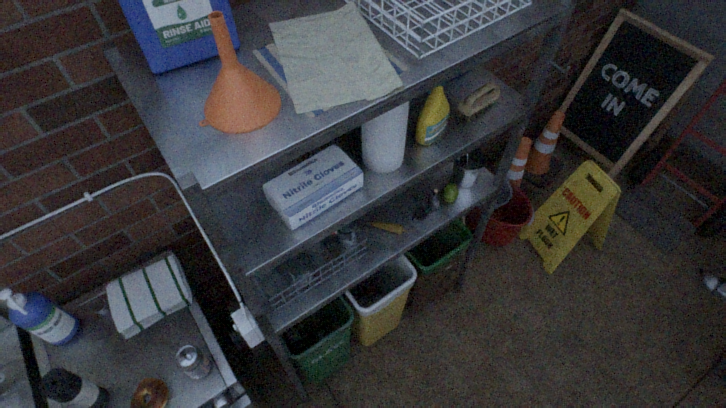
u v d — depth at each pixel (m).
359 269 1.409
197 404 1.175
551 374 2.090
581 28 2.305
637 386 2.055
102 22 0.957
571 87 2.765
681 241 2.496
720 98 2.369
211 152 0.776
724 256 2.447
